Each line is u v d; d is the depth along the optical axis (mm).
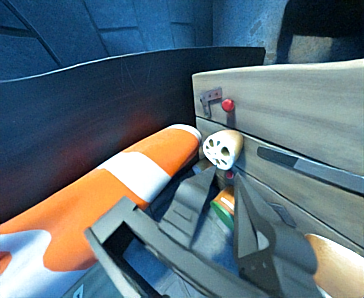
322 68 73
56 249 80
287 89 101
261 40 452
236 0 430
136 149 176
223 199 277
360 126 70
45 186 153
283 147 140
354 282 104
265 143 156
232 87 153
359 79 61
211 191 422
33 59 249
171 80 226
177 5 419
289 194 161
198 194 56
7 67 230
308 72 81
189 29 516
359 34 260
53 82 112
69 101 132
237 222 76
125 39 376
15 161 116
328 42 301
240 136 160
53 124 130
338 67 66
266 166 175
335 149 89
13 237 81
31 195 143
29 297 71
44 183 150
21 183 129
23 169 125
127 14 336
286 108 110
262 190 213
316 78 78
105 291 228
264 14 388
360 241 105
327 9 275
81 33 288
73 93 131
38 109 113
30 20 222
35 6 218
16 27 216
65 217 99
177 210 53
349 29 266
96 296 222
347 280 106
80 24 275
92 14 281
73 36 279
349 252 116
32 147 123
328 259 121
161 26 430
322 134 93
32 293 71
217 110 206
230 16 490
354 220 100
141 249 305
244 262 53
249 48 358
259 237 277
